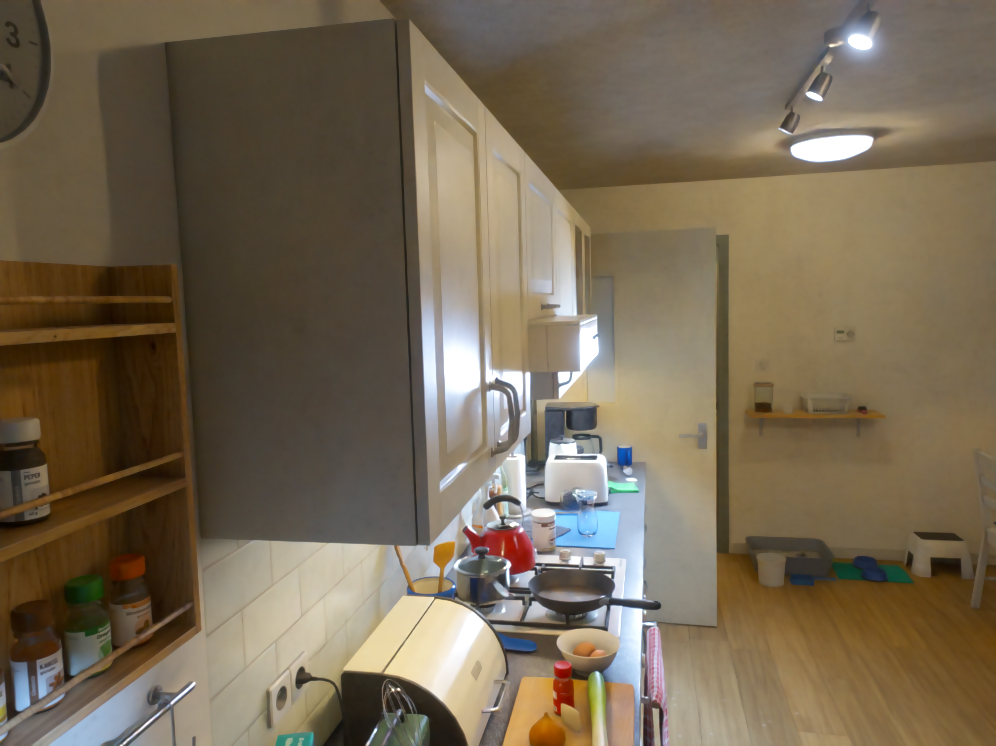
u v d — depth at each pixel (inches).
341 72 38.78
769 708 127.45
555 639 75.91
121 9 37.46
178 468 36.23
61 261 33.41
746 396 198.27
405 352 39.60
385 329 39.70
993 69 104.14
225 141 40.48
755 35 86.42
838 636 153.12
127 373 36.27
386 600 73.36
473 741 56.54
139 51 38.70
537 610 82.48
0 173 30.42
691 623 159.36
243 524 42.62
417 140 38.91
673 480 157.20
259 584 49.75
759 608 167.35
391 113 38.46
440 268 43.10
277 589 52.14
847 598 171.71
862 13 78.58
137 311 35.82
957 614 162.29
